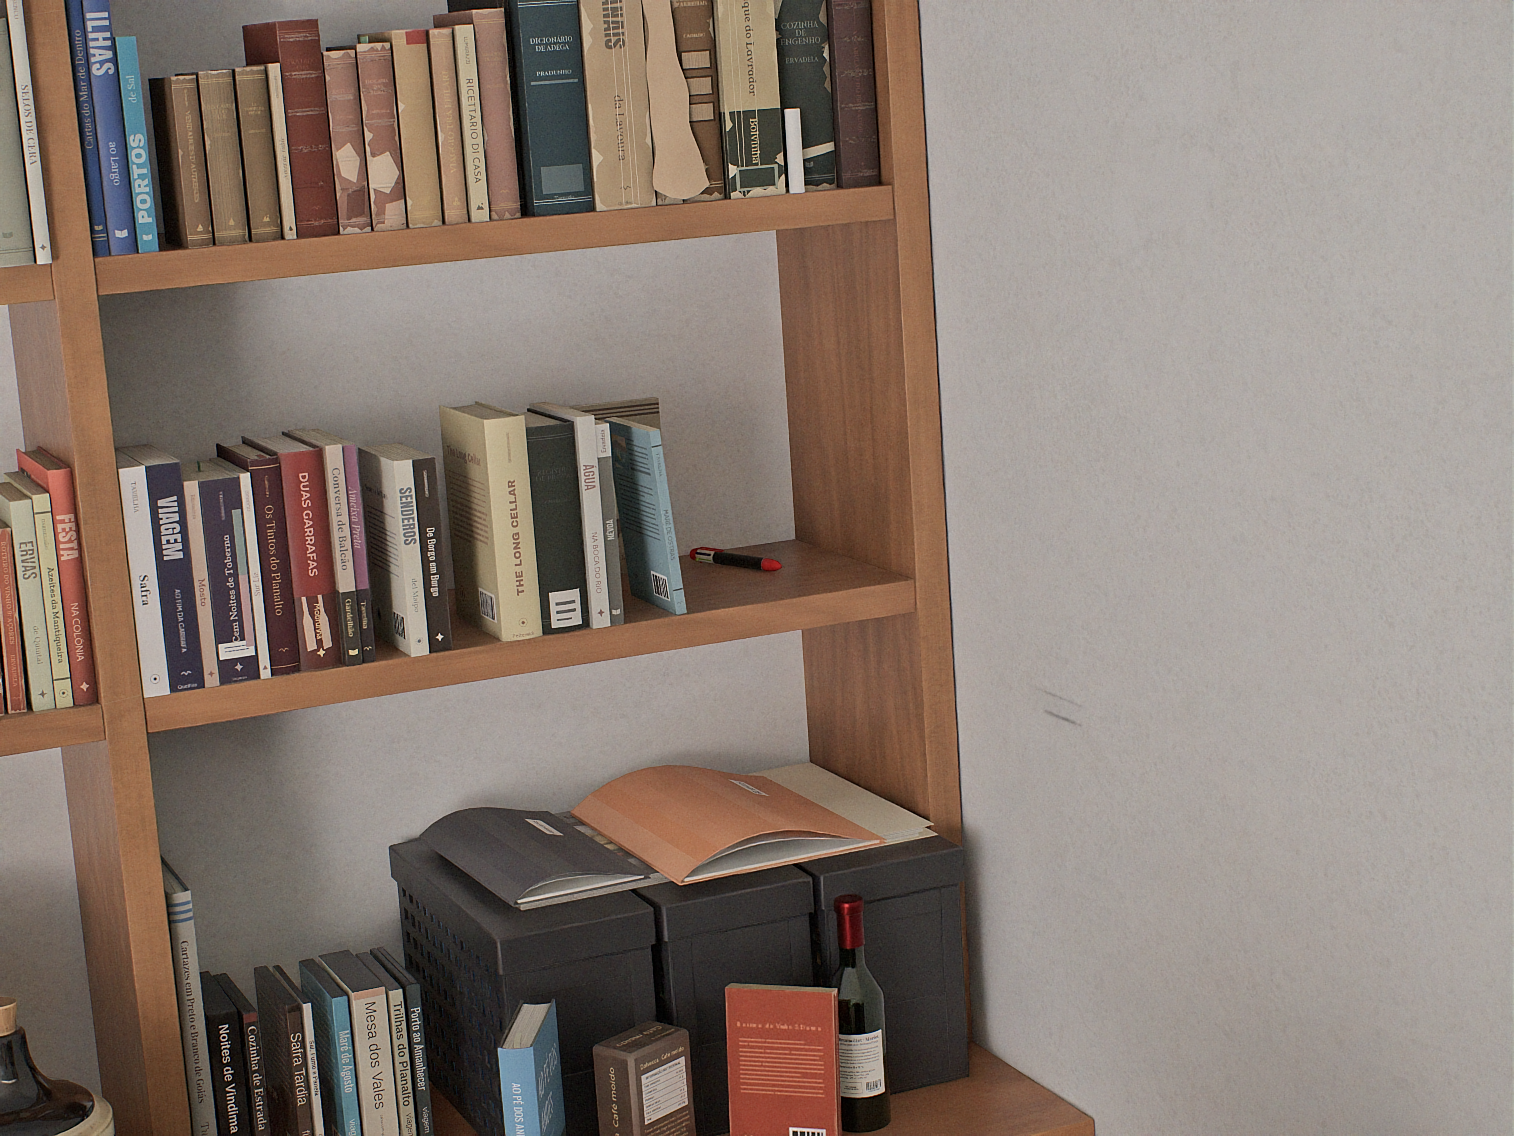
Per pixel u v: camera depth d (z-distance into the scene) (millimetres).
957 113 2742
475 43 2617
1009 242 2679
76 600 2542
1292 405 2270
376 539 2731
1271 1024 2434
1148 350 2468
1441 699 2138
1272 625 2344
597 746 3102
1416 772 2182
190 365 2851
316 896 2995
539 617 2724
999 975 2923
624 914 2701
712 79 2718
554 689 3070
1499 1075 2136
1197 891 2520
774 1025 2694
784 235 3069
